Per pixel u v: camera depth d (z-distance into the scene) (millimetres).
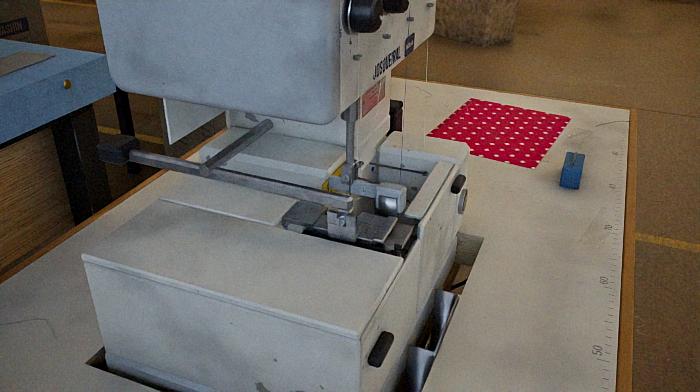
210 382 445
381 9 371
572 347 501
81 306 540
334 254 438
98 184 796
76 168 770
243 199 506
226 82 393
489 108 960
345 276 416
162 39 397
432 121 914
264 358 410
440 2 4092
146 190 723
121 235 457
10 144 663
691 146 2647
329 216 448
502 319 530
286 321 387
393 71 3500
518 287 569
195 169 483
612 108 967
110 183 2310
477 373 475
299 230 477
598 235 647
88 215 802
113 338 467
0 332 510
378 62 439
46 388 458
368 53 417
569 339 509
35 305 541
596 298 556
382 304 405
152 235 458
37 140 754
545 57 3763
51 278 575
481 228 657
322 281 411
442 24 4138
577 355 493
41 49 754
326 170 509
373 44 423
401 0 405
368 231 459
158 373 469
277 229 466
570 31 4308
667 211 2167
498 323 526
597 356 492
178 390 465
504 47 3945
